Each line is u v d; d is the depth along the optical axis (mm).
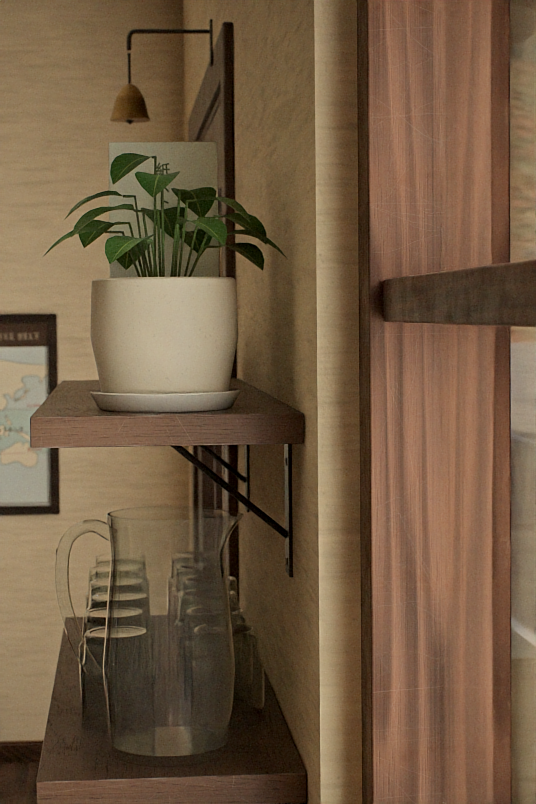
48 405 1417
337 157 1194
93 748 1374
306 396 1273
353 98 1193
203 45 2691
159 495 3520
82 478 3503
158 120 3481
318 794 1230
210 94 2280
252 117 1741
